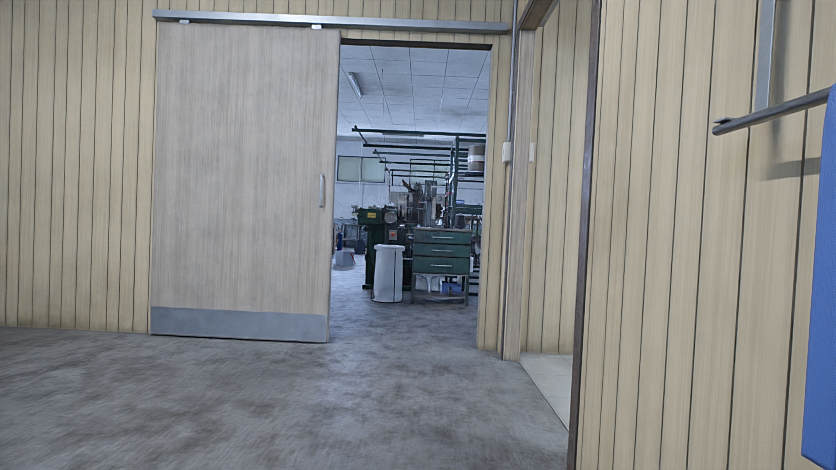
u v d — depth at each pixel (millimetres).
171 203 2651
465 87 7645
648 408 923
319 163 2630
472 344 2816
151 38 2682
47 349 2330
